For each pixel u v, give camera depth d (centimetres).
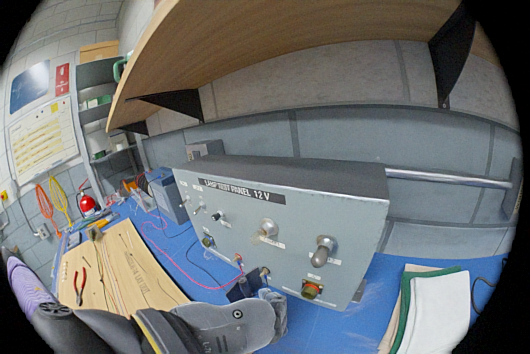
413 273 14.5
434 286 9.5
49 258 47.3
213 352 6.7
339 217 12.9
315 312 18.2
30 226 36.8
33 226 39.9
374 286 18.5
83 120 70.2
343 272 14.4
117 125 57.1
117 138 90.7
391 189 21.5
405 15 6.0
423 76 12.2
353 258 13.2
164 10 7.8
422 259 17.6
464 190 11.1
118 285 22.5
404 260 20.0
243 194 19.7
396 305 12.6
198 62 21.5
